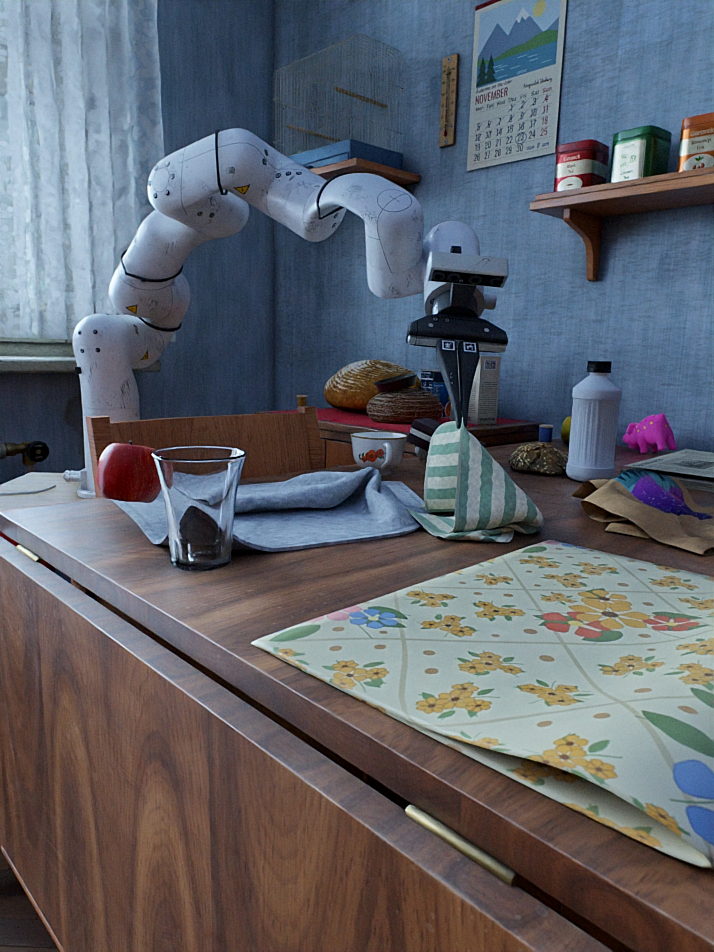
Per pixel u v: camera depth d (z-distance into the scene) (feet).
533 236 5.327
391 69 5.848
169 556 2.083
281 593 1.796
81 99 5.406
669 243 4.598
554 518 2.688
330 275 7.062
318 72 6.384
